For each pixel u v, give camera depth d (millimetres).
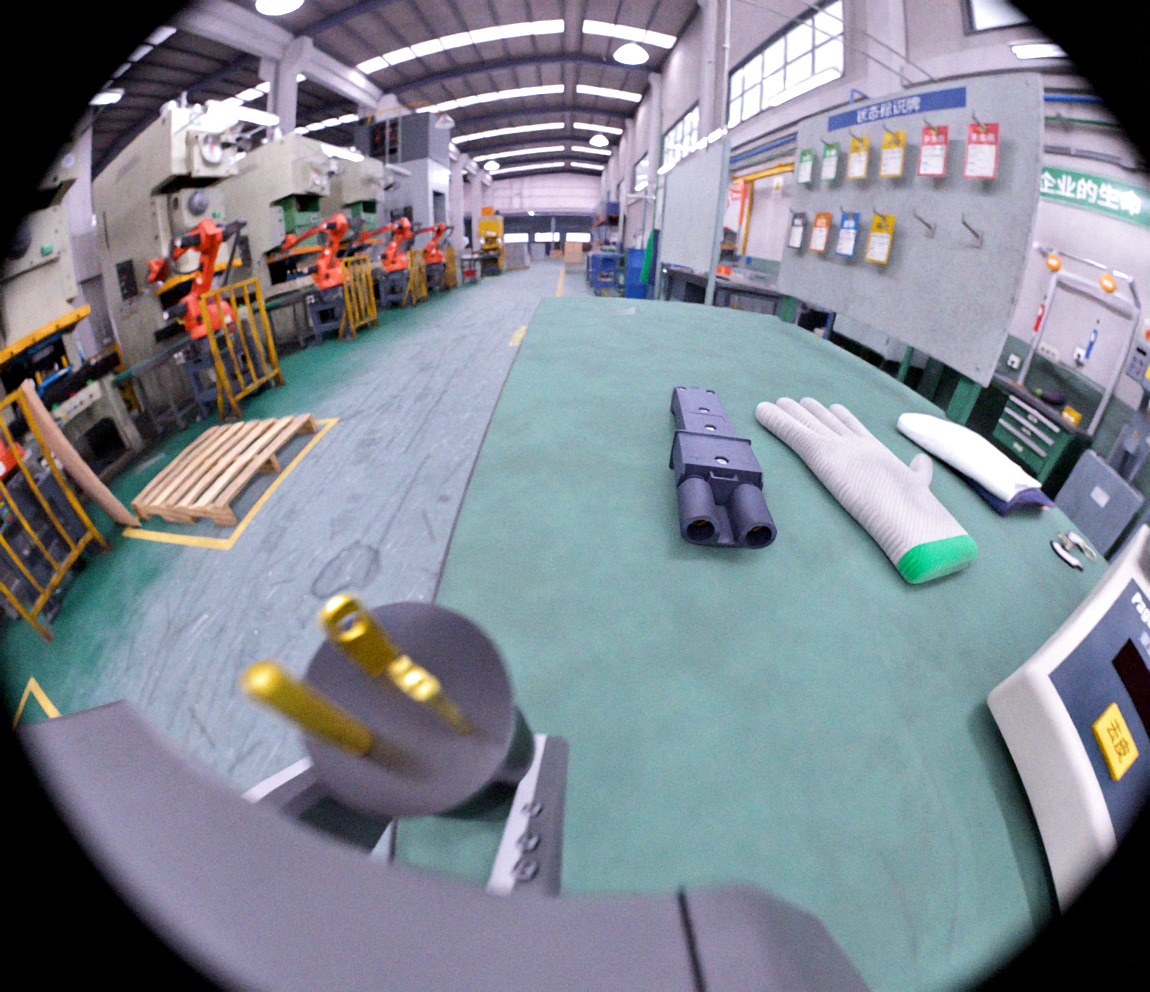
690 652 133
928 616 137
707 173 1838
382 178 5204
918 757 82
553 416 291
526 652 130
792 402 300
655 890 61
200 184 1722
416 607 55
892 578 161
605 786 90
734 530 173
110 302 1466
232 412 2223
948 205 283
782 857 65
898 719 98
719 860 68
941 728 88
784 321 861
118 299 1357
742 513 169
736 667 127
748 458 198
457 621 54
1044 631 109
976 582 151
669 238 2834
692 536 171
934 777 72
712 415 249
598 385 351
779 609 149
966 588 149
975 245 265
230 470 1349
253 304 4027
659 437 271
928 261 365
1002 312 259
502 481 218
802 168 575
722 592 158
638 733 106
